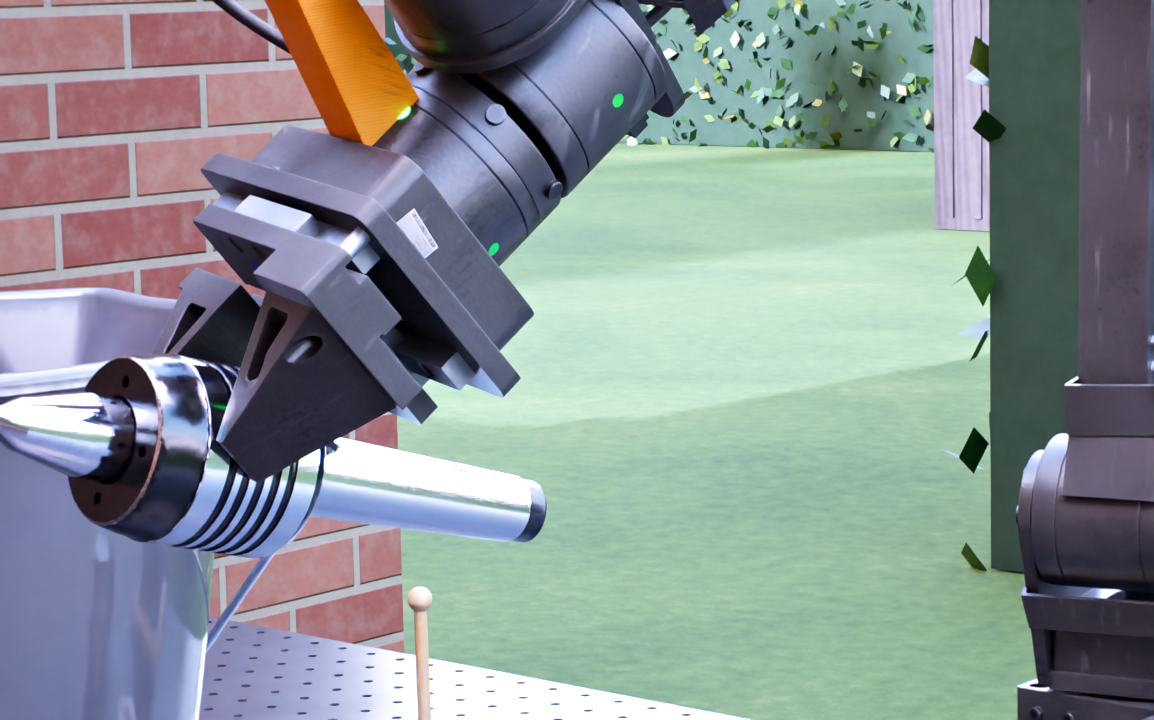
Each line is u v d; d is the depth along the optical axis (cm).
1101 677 136.9
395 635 345.4
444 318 81.6
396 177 81.5
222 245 85.6
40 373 107.7
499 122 84.3
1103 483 132.6
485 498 89.7
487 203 84.4
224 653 187.0
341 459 86.2
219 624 125.5
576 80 85.2
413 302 82.3
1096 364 134.1
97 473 81.4
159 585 115.3
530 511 90.9
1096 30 132.5
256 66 322.7
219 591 324.1
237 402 81.1
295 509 83.6
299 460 83.4
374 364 79.9
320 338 80.2
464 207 84.1
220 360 87.3
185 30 314.7
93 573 111.9
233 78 320.3
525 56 83.3
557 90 85.0
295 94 327.4
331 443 86.3
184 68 315.0
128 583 113.5
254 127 323.1
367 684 177.7
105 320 133.5
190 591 117.9
